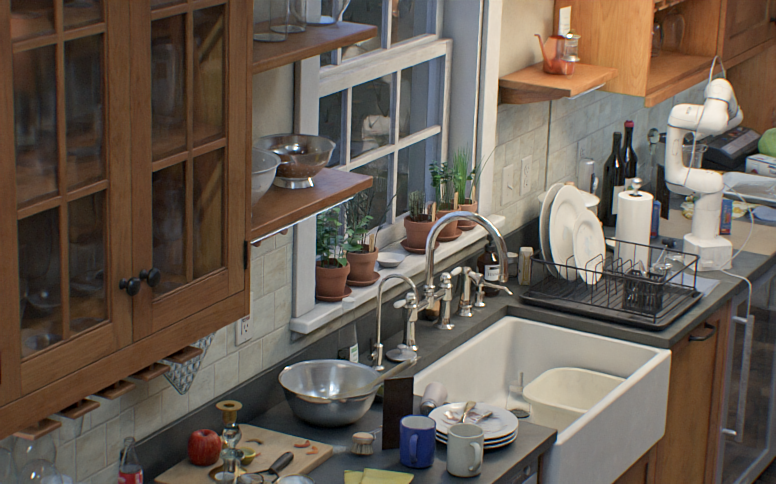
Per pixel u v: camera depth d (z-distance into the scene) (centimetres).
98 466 378.1
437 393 435.8
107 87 305.6
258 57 368.0
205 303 343.3
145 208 320.8
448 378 481.1
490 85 512.2
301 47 379.1
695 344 523.3
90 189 306.3
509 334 511.4
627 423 469.9
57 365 306.4
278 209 386.9
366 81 468.7
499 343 507.0
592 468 452.5
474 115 511.2
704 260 547.3
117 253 315.8
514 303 514.3
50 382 305.6
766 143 666.3
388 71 478.0
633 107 616.4
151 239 324.1
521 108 536.4
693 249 548.5
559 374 501.1
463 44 507.4
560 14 535.1
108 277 315.5
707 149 622.4
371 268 463.4
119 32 305.4
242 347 421.0
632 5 533.8
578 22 543.5
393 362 467.3
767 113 693.0
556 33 547.9
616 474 469.2
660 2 541.8
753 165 654.7
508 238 541.9
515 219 546.8
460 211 470.5
